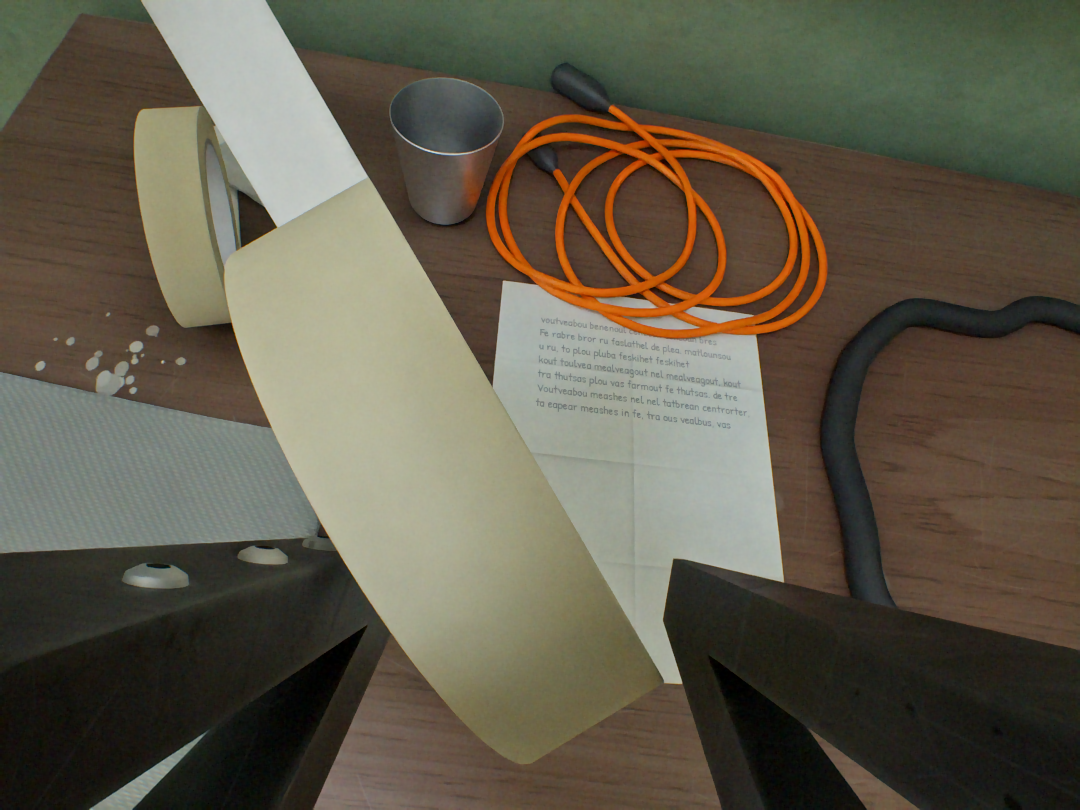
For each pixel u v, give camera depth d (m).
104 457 0.274
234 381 0.303
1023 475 0.346
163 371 0.300
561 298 0.347
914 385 0.362
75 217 0.330
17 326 0.299
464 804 0.242
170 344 0.307
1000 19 0.384
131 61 0.384
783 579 0.299
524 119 0.410
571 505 0.300
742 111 0.448
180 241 0.252
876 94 0.430
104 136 0.356
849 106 0.439
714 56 0.417
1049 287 0.414
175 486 0.273
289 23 0.416
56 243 0.322
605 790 0.251
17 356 0.293
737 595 0.081
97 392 0.291
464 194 0.339
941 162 0.470
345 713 0.082
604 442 0.317
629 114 0.426
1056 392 0.376
